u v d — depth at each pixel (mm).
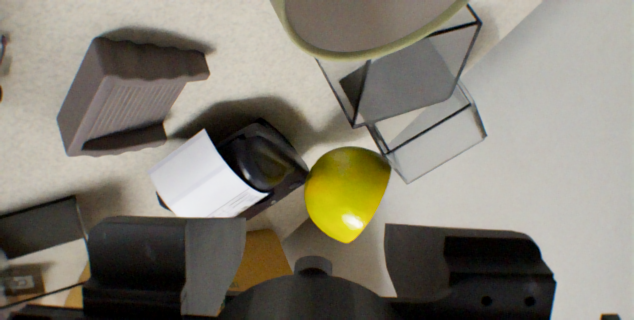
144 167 503
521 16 539
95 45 365
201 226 196
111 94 379
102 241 180
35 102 392
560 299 536
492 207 591
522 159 572
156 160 501
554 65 555
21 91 379
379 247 683
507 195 580
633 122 502
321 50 264
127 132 433
